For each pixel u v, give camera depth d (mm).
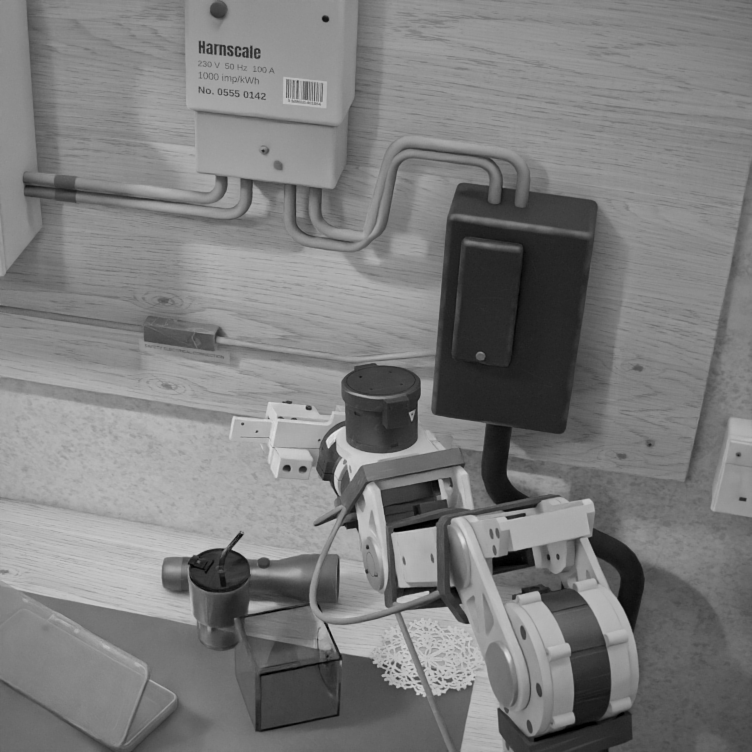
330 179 1156
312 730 1268
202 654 1345
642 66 1094
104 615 1384
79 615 1382
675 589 1402
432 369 1299
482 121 1153
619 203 1165
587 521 846
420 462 1062
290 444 1214
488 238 1136
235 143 1156
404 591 1050
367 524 1066
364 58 1145
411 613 1401
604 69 1103
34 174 1237
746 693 1459
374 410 1083
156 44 1178
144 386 1385
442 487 1104
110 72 1202
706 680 1461
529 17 1094
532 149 1157
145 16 1166
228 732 1264
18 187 1232
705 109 1102
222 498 1466
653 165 1139
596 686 812
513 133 1152
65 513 1512
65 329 1368
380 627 1383
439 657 1347
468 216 1133
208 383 1365
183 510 1488
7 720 1264
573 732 826
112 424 1444
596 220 1179
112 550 1465
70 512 1514
